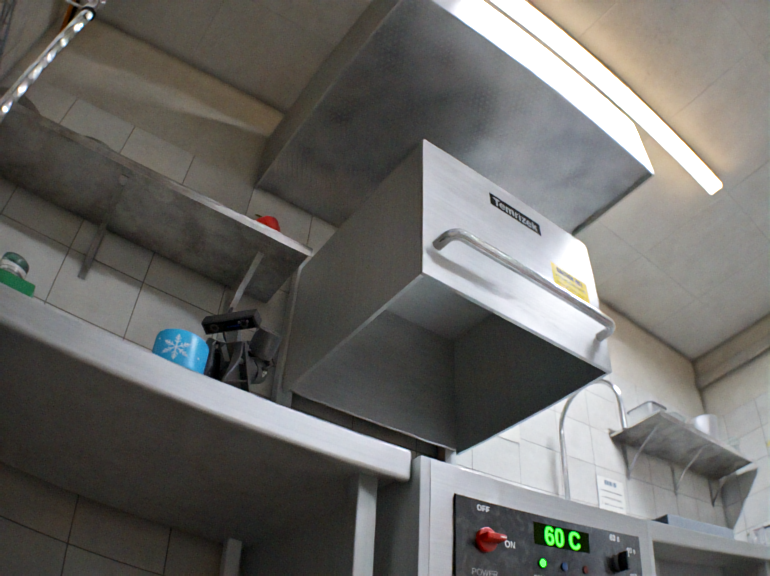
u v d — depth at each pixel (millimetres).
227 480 1054
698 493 3004
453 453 2002
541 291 1554
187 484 1092
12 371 810
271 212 2152
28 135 1400
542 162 2043
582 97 1951
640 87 2298
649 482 2738
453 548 917
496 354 2029
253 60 2298
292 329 1846
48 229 1551
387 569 919
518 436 2315
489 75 1792
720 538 1492
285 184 2167
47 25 1858
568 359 1727
